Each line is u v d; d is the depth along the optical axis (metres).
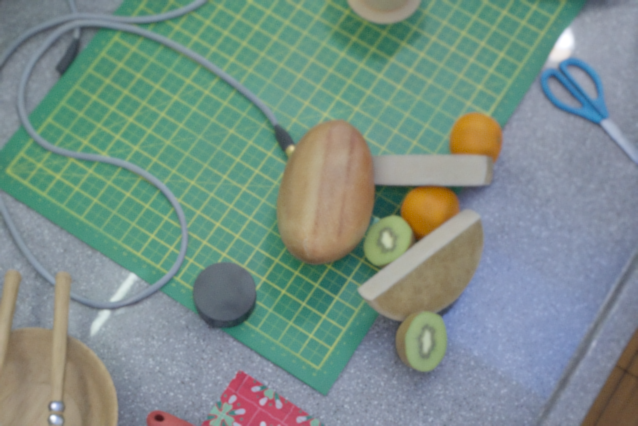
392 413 0.892
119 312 0.919
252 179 0.956
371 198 0.896
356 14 1.011
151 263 0.930
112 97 0.981
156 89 0.984
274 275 0.928
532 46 1.001
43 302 0.921
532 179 0.961
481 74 0.991
